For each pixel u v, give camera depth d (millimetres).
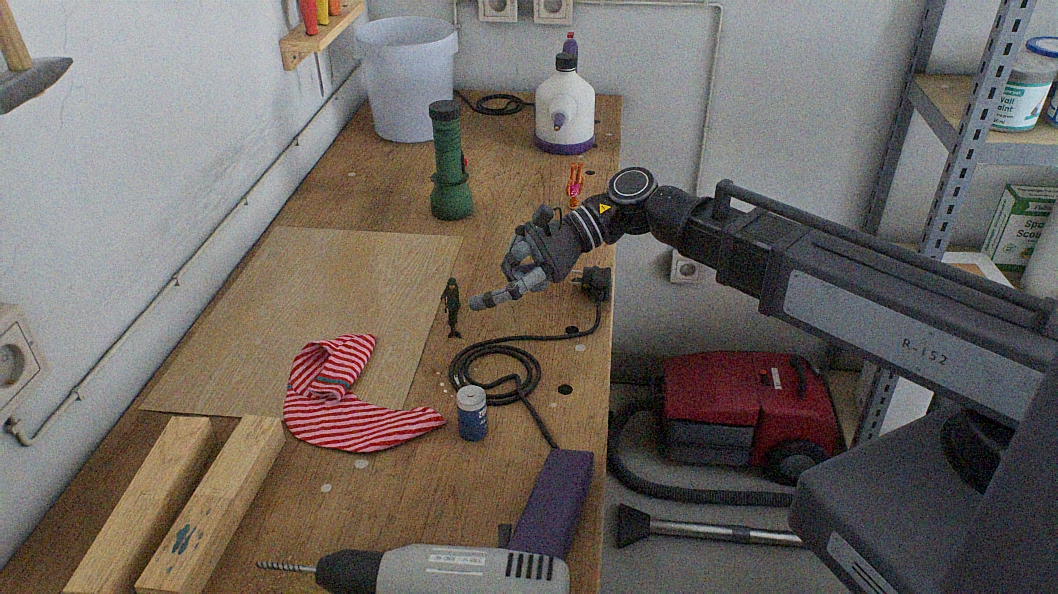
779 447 1889
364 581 689
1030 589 600
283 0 1307
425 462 864
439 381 974
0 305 719
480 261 1200
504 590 666
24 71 678
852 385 2112
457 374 979
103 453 878
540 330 1058
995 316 760
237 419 921
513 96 1749
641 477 1979
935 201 1487
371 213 1325
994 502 607
